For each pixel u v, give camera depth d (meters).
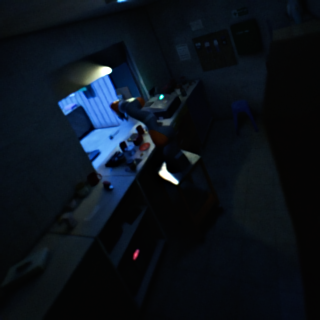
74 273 1.371
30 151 1.741
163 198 2.453
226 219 2.258
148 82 3.374
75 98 5.453
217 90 3.874
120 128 3.051
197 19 3.518
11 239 1.544
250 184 2.552
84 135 5.515
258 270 1.791
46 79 2.065
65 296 1.304
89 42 2.498
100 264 1.526
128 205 2.139
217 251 2.013
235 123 3.456
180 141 2.844
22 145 1.702
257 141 3.196
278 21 3.159
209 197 2.312
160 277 1.979
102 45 2.670
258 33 3.306
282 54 0.579
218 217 2.306
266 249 1.903
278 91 0.405
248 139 3.303
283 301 1.590
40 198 1.740
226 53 3.563
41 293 1.311
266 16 3.184
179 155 2.063
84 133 5.636
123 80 3.503
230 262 1.902
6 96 1.675
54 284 1.332
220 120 4.063
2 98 1.651
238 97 3.797
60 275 1.369
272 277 1.725
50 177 1.833
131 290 1.800
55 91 2.146
